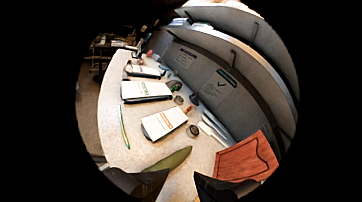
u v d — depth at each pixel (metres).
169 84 0.366
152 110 0.204
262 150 0.071
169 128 0.169
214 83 0.474
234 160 0.122
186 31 0.296
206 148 0.213
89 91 0.337
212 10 0.162
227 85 0.421
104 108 0.089
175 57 0.648
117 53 0.261
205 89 0.521
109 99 0.113
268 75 0.120
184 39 0.498
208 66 0.479
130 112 0.146
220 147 0.256
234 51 0.201
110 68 0.163
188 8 0.213
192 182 0.089
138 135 0.122
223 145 0.274
